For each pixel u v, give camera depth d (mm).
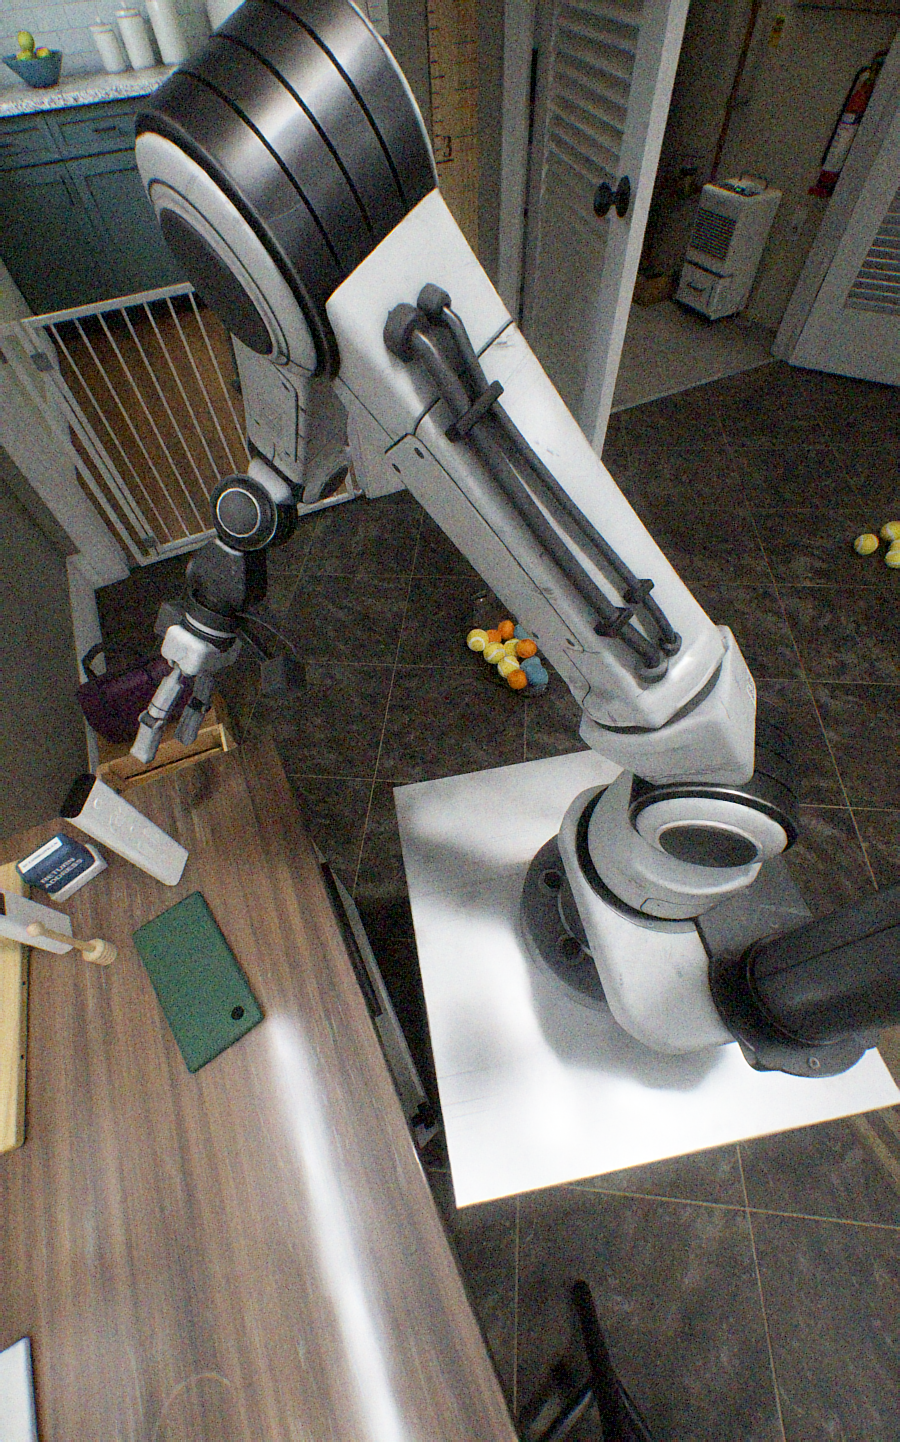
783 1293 925
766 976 304
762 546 1939
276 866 588
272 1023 505
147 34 2835
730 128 2645
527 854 577
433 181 147
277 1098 473
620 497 189
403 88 133
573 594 192
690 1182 1009
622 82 1130
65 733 1356
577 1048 479
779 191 2501
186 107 124
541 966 495
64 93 2507
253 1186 441
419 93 1408
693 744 233
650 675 205
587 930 378
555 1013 494
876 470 2143
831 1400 858
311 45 125
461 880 566
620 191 1182
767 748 262
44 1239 430
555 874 509
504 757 1523
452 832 595
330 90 127
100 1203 440
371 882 1349
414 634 1795
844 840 1344
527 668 1553
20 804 1056
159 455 2477
